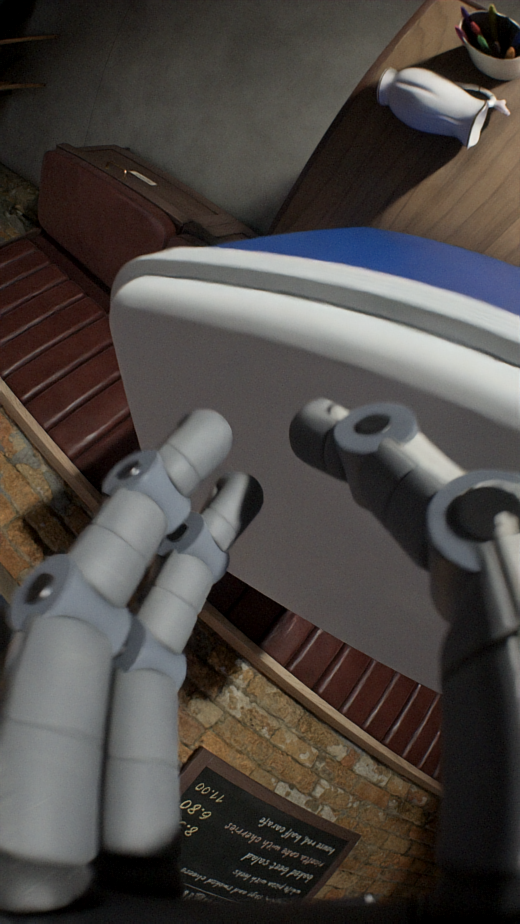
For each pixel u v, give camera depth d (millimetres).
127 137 1108
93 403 1054
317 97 686
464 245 309
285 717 1039
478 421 100
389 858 864
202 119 916
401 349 107
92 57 801
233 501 96
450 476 53
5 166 1608
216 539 92
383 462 61
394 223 343
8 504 974
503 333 89
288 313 126
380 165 302
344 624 242
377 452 63
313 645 1032
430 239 326
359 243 221
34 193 1577
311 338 123
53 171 915
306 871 734
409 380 108
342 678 1015
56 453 938
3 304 1051
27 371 1011
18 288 1089
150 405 217
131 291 166
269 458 179
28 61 864
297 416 89
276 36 547
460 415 103
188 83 812
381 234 295
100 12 552
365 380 118
